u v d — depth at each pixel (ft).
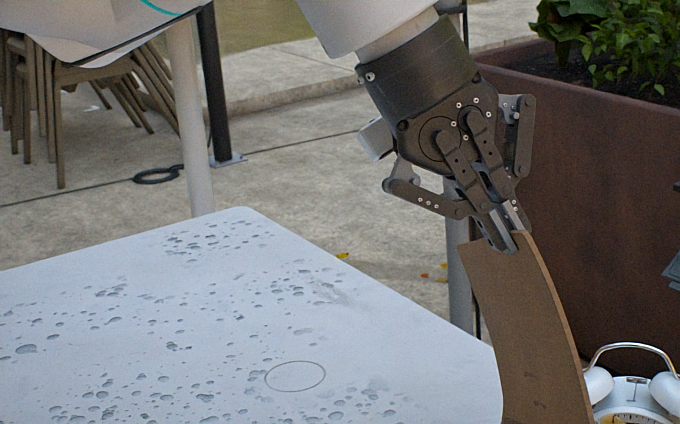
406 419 3.305
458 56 2.338
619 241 7.625
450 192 5.393
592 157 7.651
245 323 4.037
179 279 4.486
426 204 2.418
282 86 16.924
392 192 2.396
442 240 10.985
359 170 13.378
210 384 3.617
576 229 8.002
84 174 14.200
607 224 7.690
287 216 12.038
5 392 3.685
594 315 8.070
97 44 2.221
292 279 4.387
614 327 7.905
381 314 4.011
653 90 7.881
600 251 7.829
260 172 13.641
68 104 18.051
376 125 2.612
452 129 2.420
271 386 3.569
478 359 3.623
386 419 3.314
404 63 2.299
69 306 4.320
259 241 4.818
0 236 12.212
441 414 3.315
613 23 8.262
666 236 7.209
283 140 14.923
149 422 3.413
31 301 4.400
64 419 3.476
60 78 13.402
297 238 4.813
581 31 8.452
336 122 15.572
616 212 7.577
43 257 11.479
